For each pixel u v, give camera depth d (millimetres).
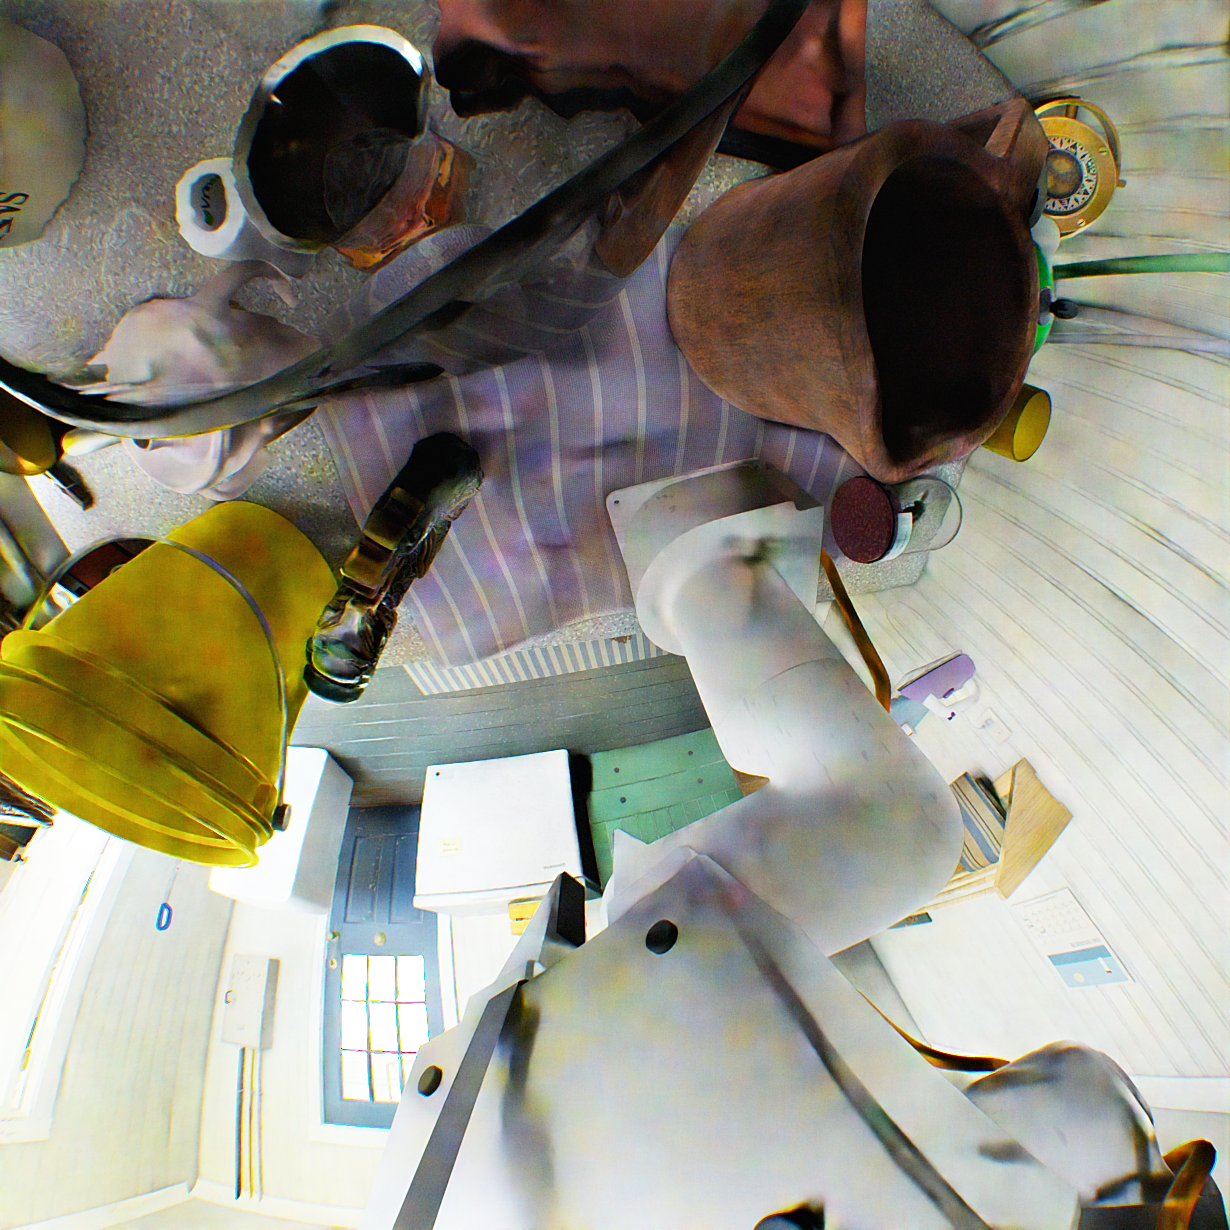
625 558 265
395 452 166
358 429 146
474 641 270
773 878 96
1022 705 829
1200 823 324
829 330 71
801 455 291
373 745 1309
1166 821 400
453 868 1124
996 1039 602
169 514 81
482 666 1327
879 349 166
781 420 150
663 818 1732
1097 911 489
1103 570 606
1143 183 125
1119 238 233
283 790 90
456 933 1163
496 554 238
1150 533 491
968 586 1000
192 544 74
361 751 1294
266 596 113
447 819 1307
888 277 141
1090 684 640
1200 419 346
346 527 172
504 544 237
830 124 104
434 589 229
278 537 131
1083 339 456
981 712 967
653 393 218
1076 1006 412
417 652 252
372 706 1188
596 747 2003
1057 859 650
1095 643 631
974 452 910
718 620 182
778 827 109
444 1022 731
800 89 91
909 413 124
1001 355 102
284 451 124
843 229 55
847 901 86
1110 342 409
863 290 164
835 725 126
